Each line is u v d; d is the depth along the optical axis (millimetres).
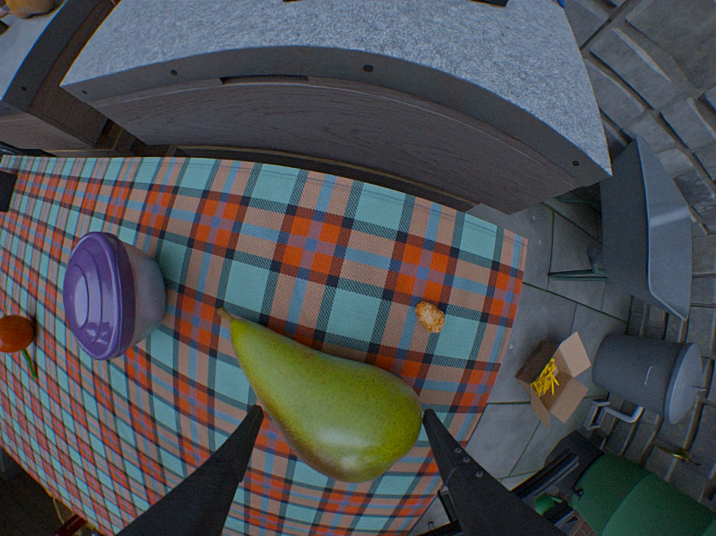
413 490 143
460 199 296
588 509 501
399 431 84
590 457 701
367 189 148
